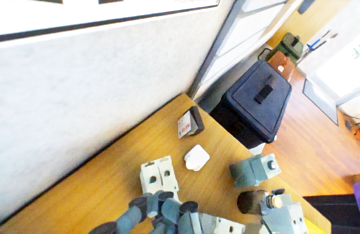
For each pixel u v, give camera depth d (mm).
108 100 163
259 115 463
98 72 125
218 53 305
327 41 2517
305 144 1861
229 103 433
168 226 161
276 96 565
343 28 2329
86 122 160
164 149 282
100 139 212
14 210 170
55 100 112
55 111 119
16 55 76
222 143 353
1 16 59
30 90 93
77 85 118
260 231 236
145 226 217
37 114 108
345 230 652
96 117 167
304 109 2313
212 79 453
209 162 314
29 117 105
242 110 437
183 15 160
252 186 336
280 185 377
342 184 1834
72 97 122
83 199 200
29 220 171
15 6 60
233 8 242
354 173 2110
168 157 208
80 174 210
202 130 312
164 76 231
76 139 167
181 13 145
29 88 92
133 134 268
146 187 181
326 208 737
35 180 161
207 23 218
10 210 164
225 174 318
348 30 2315
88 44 101
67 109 127
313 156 1821
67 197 194
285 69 833
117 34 113
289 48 1016
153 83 219
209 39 270
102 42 108
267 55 1191
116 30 110
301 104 2346
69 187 199
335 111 2912
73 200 195
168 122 312
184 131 290
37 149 132
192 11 157
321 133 2206
